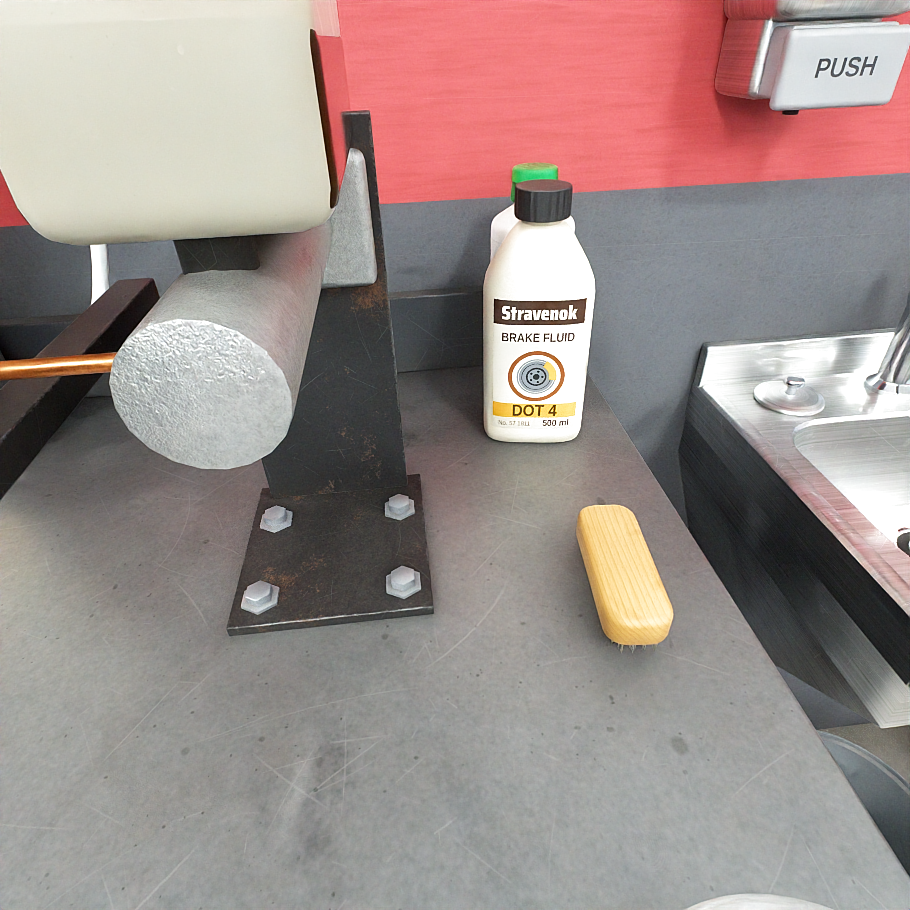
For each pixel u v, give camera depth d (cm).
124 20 12.7
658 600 30.7
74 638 34.1
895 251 59.9
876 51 40.1
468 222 53.6
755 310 62.1
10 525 42.4
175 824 25.7
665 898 23.0
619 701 29.8
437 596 35.8
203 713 30.0
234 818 25.9
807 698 111.3
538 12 45.1
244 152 14.4
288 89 13.9
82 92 13.4
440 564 37.9
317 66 14.3
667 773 26.8
